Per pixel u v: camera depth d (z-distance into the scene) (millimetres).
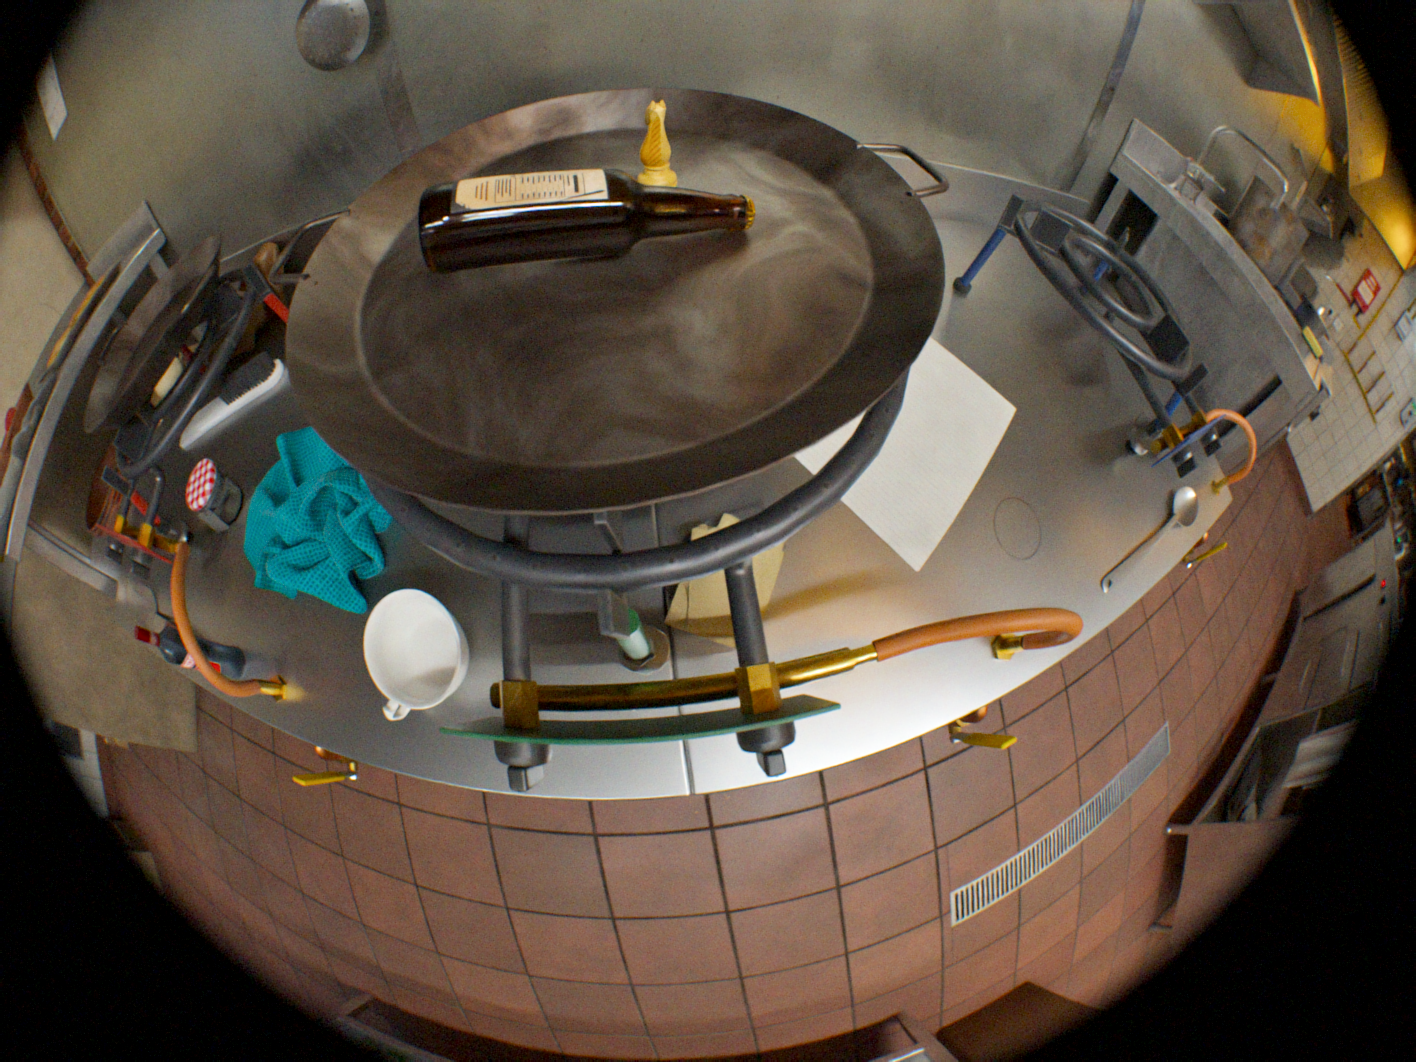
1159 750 422
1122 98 439
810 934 361
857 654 223
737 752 252
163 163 244
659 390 221
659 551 210
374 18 297
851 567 345
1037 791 504
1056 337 538
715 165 380
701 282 272
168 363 216
